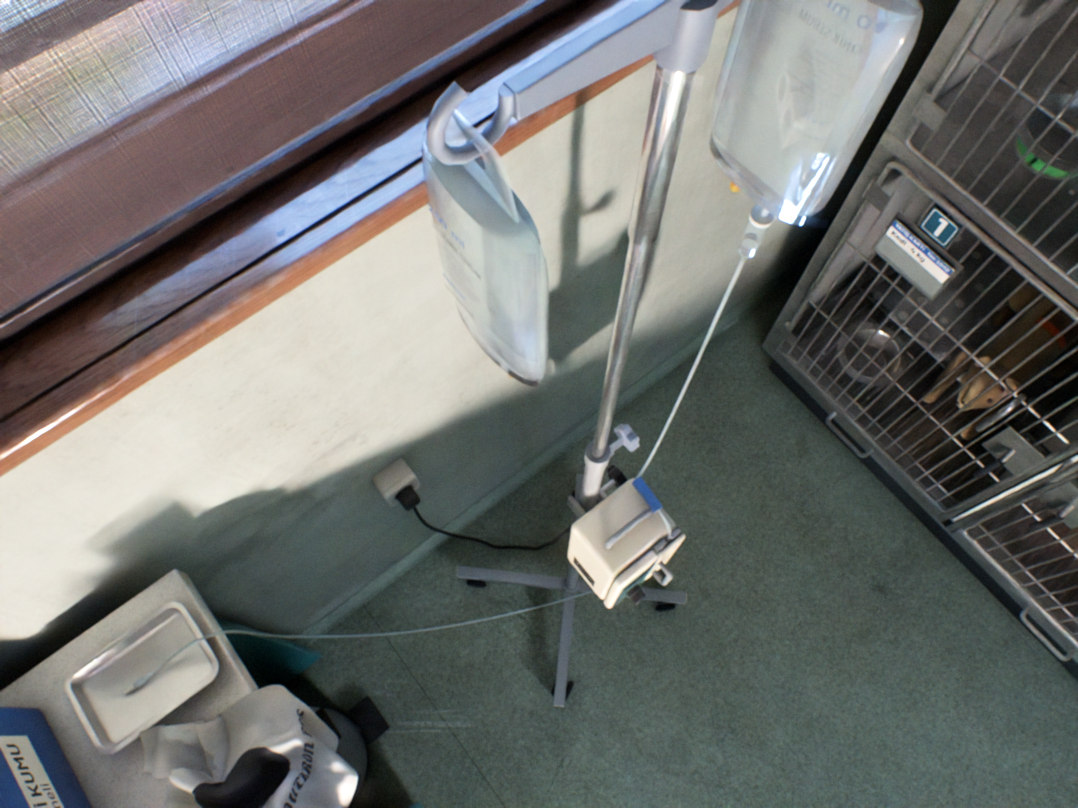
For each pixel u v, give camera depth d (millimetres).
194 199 750
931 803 1769
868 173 1376
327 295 888
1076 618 1622
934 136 1281
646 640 1906
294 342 916
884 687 1861
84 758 992
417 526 1781
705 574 1963
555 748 1820
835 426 2061
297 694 1869
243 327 834
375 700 1862
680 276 1639
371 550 1697
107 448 841
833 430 1902
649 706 1851
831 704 1848
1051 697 1849
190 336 741
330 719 1524
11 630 994
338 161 809
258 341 870
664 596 1849
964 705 1844
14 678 1096
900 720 1834
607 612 1931
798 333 2025
